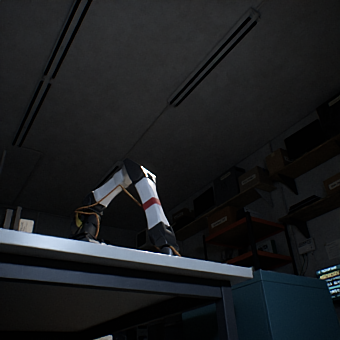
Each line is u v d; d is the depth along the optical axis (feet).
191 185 16.896
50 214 18.797
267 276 3.692
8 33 9.146
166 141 13.674
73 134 12.959
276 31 9.570
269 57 10.342
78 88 10.975
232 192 14.012
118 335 17.883
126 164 4.238
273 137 13.855
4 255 2.335
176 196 17.815
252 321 3.585
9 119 12.041
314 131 11.593
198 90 11.356
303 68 10.795
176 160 14.897
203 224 15.739
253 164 14.527
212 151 14.463
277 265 12.051
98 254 2.541
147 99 11.581
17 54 9.733
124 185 4.318
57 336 5.724
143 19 9.020
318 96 11.936
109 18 8.940
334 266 9.817
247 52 10.135
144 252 2.780
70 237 4.126
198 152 14.467
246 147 14.353
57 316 4.549
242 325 3.683
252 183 13.044
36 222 18.161
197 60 10.284
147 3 8.645
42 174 15.248
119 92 11.229
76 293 3.491
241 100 11.887
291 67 10.731
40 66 10.141
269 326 3.396
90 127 12.665
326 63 10.673
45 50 9.672
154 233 3.569
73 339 5.844
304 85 11.438
